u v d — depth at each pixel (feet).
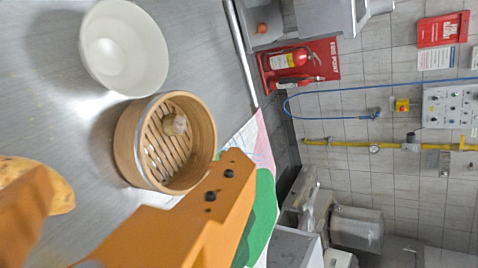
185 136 1.454
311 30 5.048
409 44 6.219
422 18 5.830
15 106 0.859
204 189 0.269
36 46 0.905
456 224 7.902
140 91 1.085
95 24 1.001
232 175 0.293
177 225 0.179
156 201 1.340
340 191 9.441
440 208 7.897
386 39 6.398
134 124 1.057
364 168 8.488
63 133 0.978
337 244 9.329
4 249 0.235
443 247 8.517
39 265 0.920
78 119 1.022
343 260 6.595
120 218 1.175
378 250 7.719
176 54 1.442
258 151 2.221
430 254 8.503
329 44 7.036
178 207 0.240
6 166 0.735
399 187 8.215
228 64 1.851
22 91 0.874
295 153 9.549
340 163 8.844
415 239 8.894
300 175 8.926
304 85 7.334
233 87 1.906
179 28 1.459
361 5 5.787
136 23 1.092
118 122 1.127
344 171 8.926
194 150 1.480
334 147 8.646
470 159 6.818
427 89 6.136
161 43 1.143
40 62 0.915
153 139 1.274
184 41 1.492
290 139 9.341
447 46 5.889
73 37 1.003
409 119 7.061
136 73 1.163
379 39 6.470
